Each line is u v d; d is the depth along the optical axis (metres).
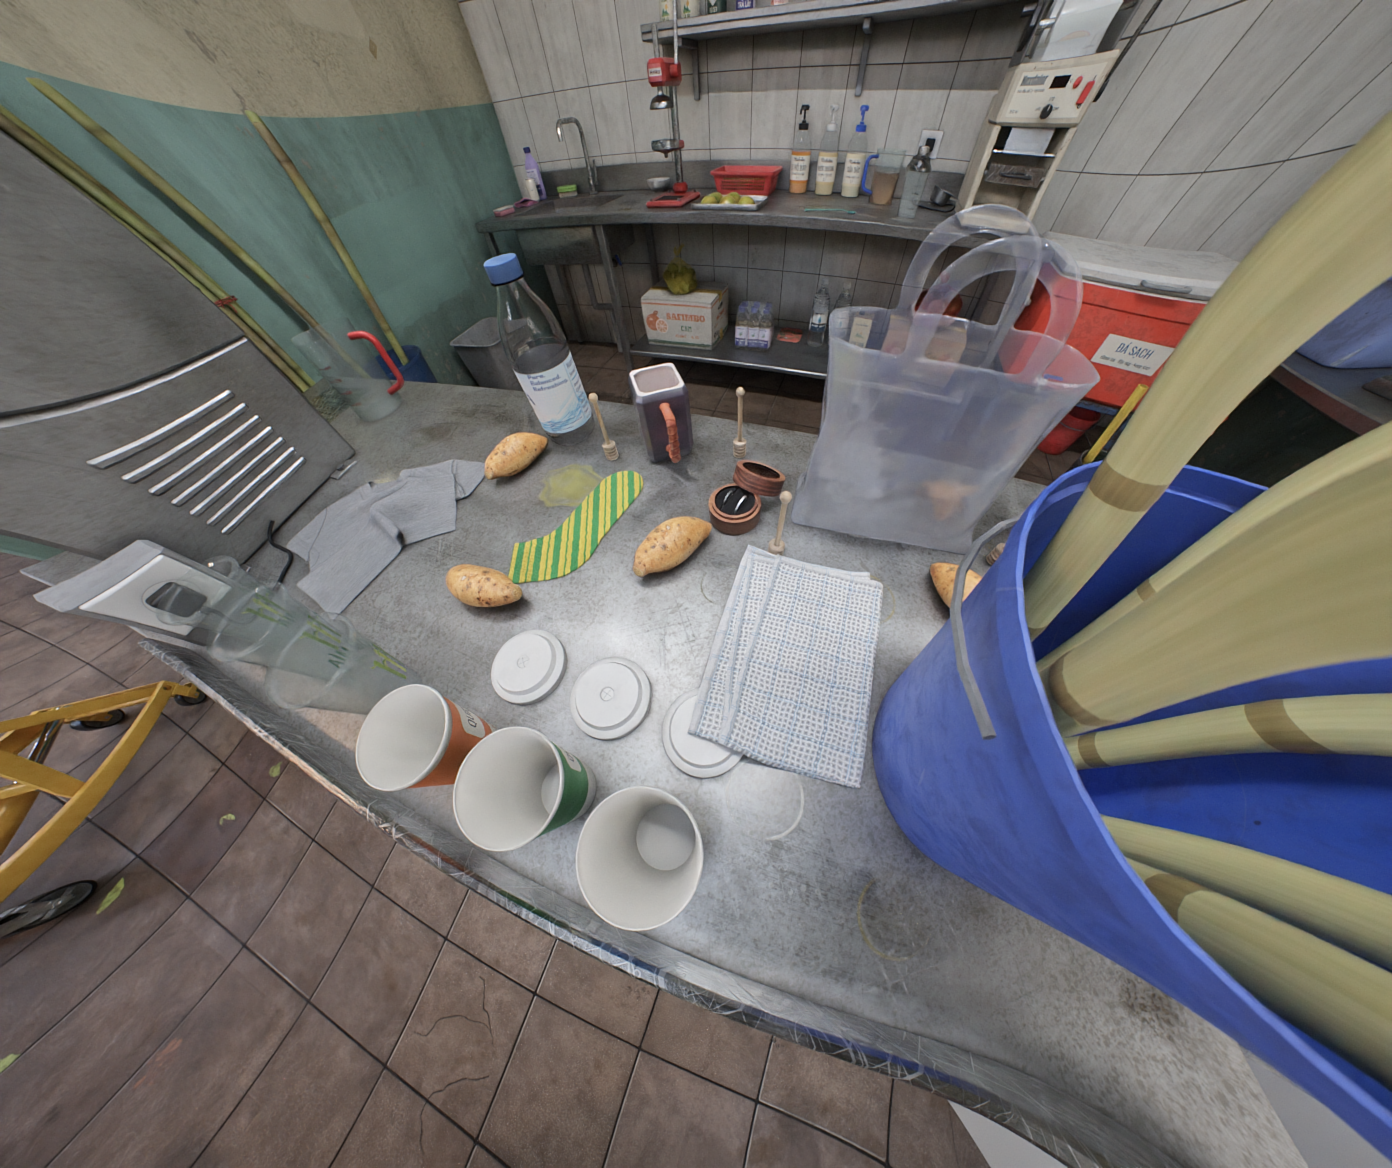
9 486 0.322
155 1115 0.684
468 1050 0.705
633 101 1.347
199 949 0.805
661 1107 0.653
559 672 0.382
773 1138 0.621
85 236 0.328
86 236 0.328
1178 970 0.081
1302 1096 0.273
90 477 0.350
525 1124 0.641
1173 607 0.072
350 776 0.318
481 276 1.755
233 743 1.100
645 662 0.393
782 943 0.263
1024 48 0.808
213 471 0.435
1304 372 0.970
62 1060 0.738
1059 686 0.115
